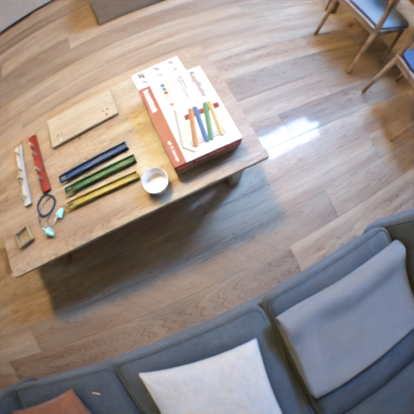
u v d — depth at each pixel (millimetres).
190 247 1340
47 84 1541
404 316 819
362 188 1409
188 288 1299
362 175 1425
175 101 943
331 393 800
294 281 927
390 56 1637
